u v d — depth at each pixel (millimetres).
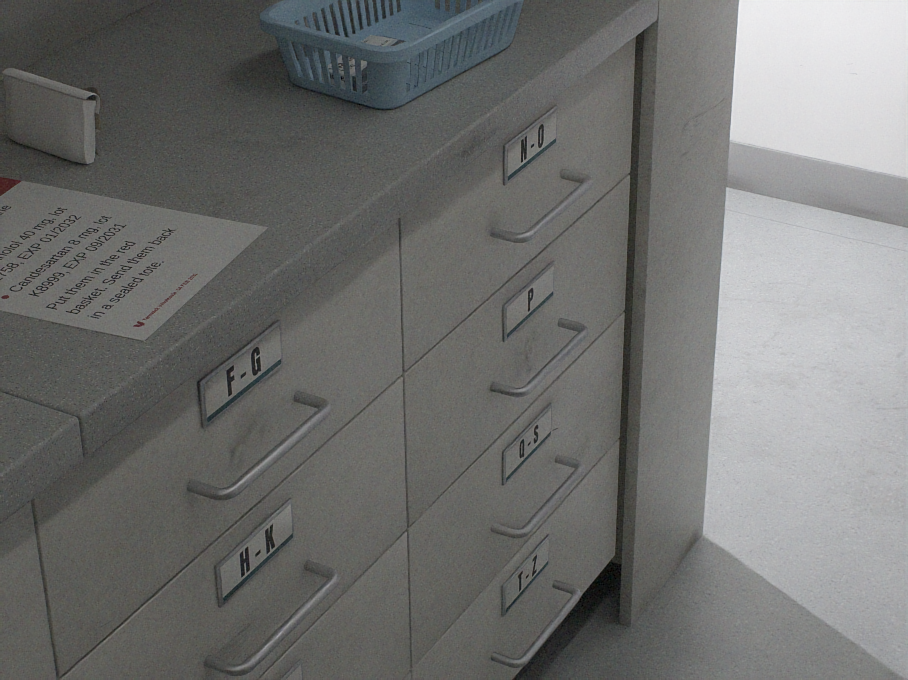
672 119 2324
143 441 1544
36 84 1796
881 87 3583
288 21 1951
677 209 2414
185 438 1597
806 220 3710
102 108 1911
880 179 3660
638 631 2648
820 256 3583
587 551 2496
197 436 1612
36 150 1827
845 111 3642
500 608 2285
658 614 2679
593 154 2196
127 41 2064
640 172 2314
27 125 1812
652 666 2584
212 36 2074
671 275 2454
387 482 1943
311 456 1795
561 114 2093
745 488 2939
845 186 3704
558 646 2622
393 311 1864
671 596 2714
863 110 3623
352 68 1932
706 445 2751
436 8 2097
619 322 2396
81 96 1767
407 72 1977
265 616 1790
